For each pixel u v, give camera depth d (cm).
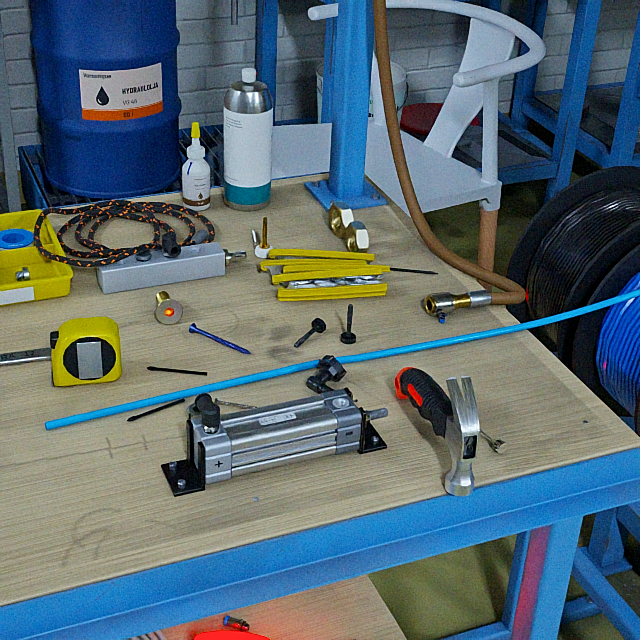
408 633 207.2
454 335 129.5
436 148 279.1
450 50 381.4
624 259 140.4
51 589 93.3
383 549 104.7
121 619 96.1
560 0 388.3
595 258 143.6
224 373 120.9
